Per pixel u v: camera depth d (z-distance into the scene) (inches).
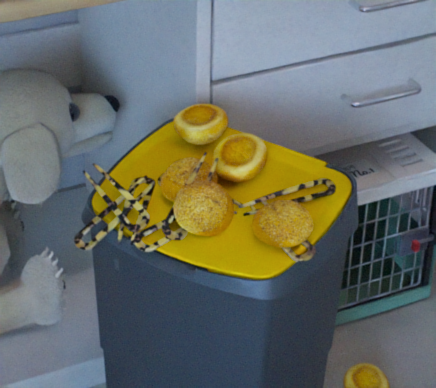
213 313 62.92
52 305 78.52
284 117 74.61
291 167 66.54
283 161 66.92
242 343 63.26
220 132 67.32
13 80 74.97
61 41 86.58
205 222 62.04
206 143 67.45
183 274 61.78
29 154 74.03
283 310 62.54
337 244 63.87
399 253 84.50
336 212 63.49
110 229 63.72
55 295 78.22
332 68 74.31
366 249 92.72
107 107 78.38
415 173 81.56
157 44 74.41
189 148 68.27
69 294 83.68
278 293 60.67
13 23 84.96
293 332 64.57
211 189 62.57
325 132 76.68
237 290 60.81
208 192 62.41
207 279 61.23
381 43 75.01
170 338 65.50
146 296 65.00
